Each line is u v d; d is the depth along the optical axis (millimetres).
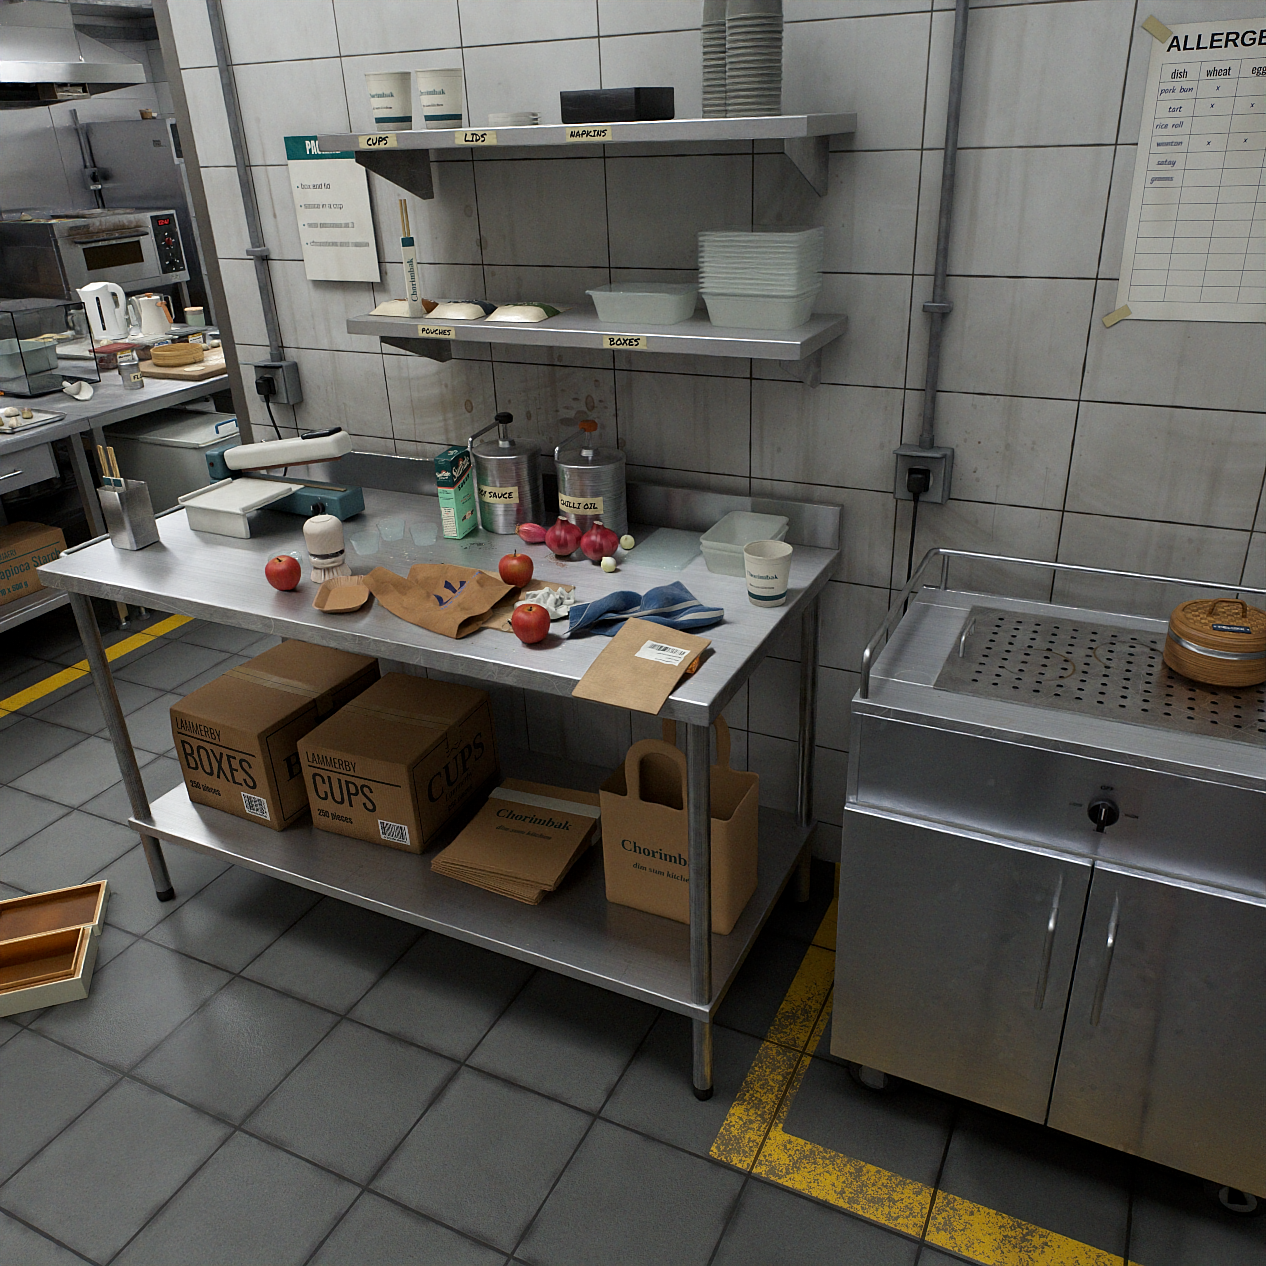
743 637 1791
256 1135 1987
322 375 2568
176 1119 2026
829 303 1965
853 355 1985
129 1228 1828
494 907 2172
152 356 4351
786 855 2287
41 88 5901
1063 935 1611
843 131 1751
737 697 2418
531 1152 1932
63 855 2786
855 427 2040
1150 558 1900
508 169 2137
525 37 2012
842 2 1756
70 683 3663
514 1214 1824
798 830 2365
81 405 3889
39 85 5899
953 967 1727
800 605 1942
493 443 2280
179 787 2616
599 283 2151
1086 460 1880
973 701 1611
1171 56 1592
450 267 2289
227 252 2542
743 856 2076
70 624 4108
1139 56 1611
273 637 3932
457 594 1925
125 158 7036
